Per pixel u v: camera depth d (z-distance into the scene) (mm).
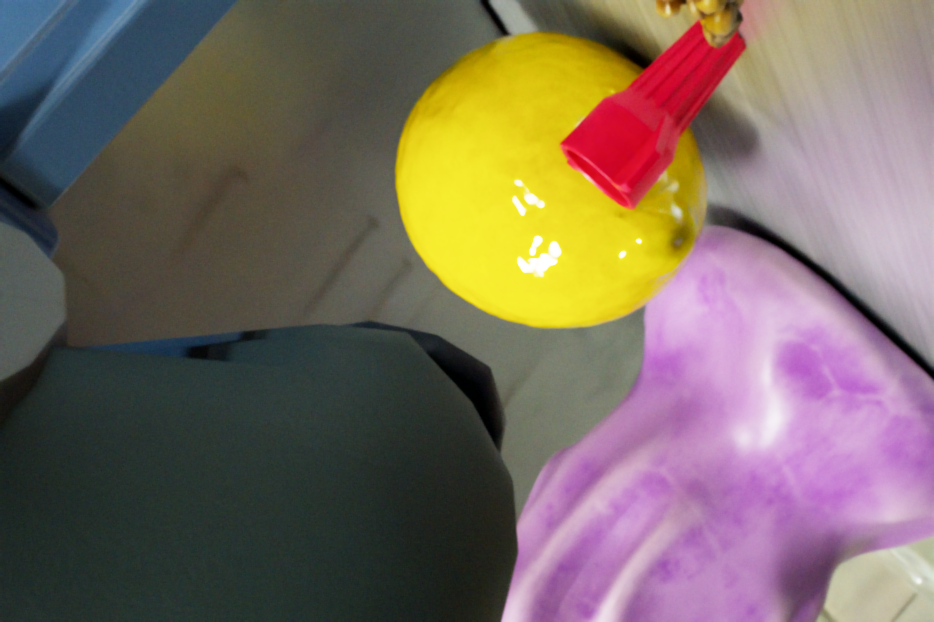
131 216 412
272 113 431
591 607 450
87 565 99
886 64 297
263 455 100
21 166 200
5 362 100
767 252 450
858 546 476
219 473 100
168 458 100
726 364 458
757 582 453
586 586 455
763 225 456
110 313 422
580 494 463
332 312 486
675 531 447
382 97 459
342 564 100
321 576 100
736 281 453
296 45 427
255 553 99
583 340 594
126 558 99
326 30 432
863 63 305
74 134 203
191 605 99
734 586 452
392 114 465
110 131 207
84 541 99
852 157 353
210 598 99
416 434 103
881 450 447
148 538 99
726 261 456
